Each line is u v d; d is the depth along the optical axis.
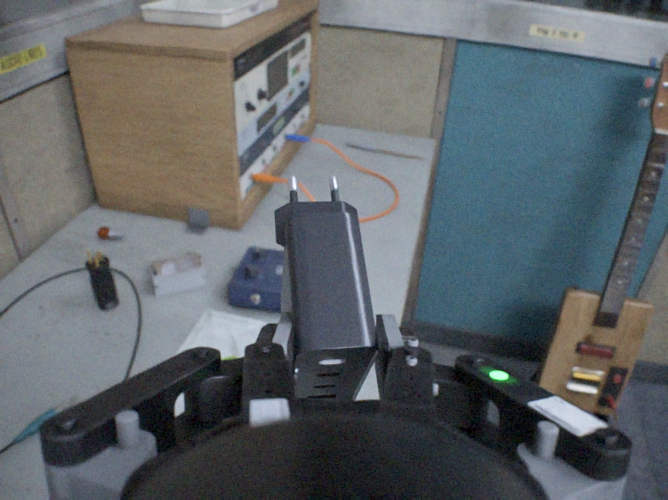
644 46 1.134
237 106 0.869
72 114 0.926
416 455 0.061
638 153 1.284
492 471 0.065
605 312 1.238
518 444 0.127
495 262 1.569
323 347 0.172
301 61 1.184
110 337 0.714
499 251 1.545
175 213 0.964
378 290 0.832
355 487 0.053
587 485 0.104
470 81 1.288
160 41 0.798
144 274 0.835
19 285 0.794
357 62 1.327
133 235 0.926
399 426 0.067
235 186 0.899
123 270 0.841
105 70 0.827
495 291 1.629
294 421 0.067
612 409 1.272
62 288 0.795
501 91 1.284
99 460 0.109
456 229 1.537
